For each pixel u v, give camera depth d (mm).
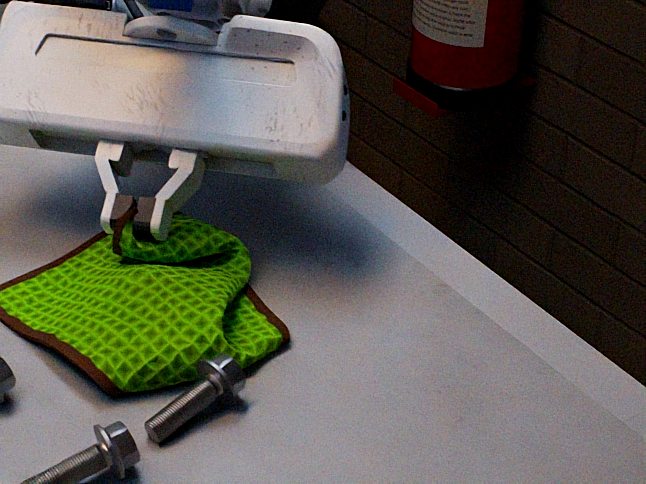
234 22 739
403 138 2226
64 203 820
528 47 1894
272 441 657
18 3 788
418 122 2179
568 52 1854
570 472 646
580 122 1877
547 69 1898
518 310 753
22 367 696
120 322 694
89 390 683
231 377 665
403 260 783
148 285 709
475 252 2162
